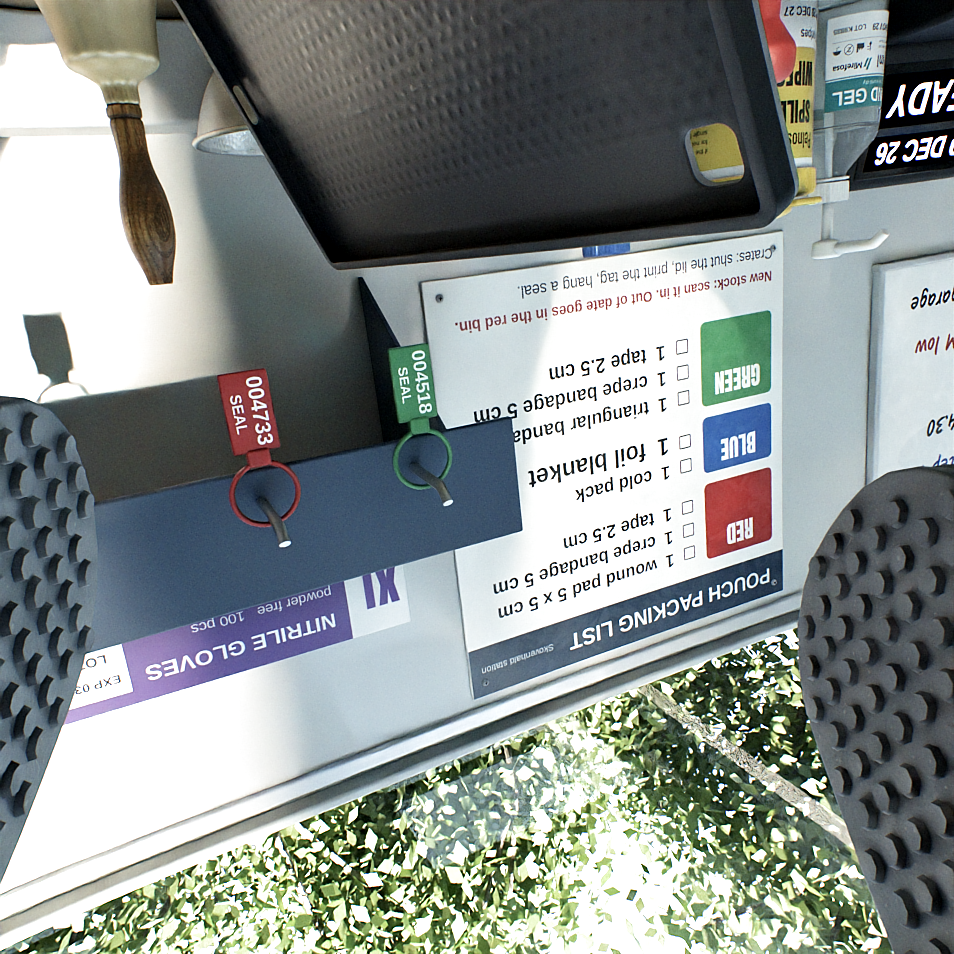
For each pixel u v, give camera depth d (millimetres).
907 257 907
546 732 6018
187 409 609
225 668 494
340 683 712
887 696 82
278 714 693
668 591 853
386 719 740
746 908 5303
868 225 872
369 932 5352
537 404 736
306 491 448
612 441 781
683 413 812
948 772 73
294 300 627
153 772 656
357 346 655
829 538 92
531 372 726
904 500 81
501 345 707
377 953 4813
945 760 73
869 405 927
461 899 4885
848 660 88
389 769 786
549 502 764
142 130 422
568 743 5949
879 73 667
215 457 625
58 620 81
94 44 392
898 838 79
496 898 4454
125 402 590
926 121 791
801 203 604
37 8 494
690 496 839
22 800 75
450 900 4816
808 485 916
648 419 795
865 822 83
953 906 72
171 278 443
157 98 526
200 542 429
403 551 482
